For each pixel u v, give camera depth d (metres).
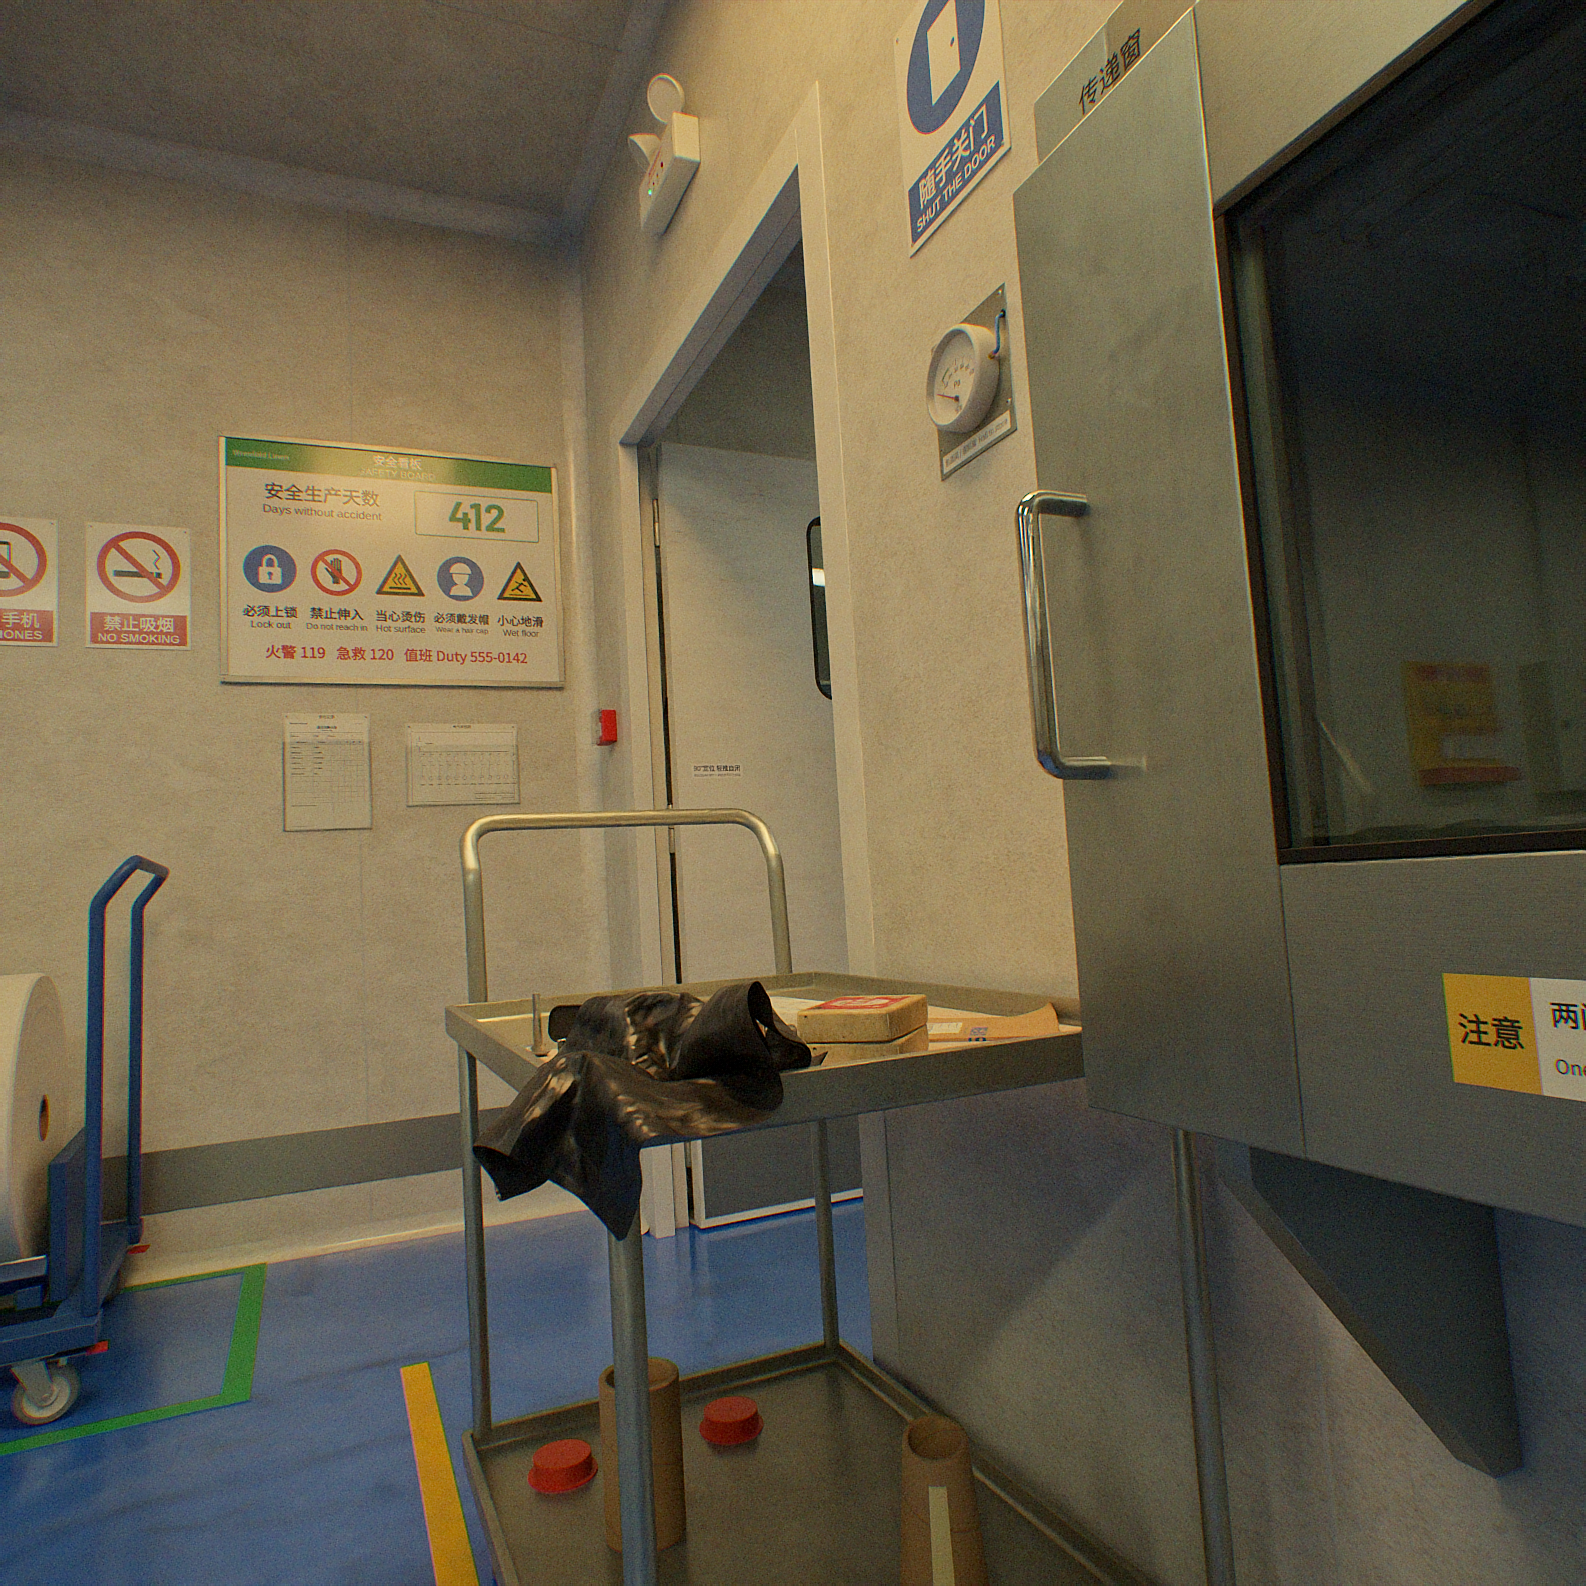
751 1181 2.849
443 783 3.023
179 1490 1.651
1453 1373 0.734
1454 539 0.847
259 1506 1.592
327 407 3.003
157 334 2.848
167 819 2.745
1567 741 0.879
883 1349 1.620
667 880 2.899
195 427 2.862
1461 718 0.829
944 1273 1.461
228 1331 2.273
